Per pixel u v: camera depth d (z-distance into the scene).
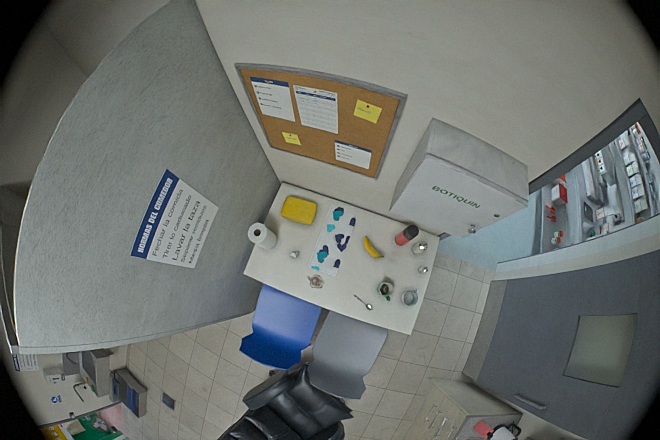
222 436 0.859
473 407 1.123
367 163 0.948
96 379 0.901
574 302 0.873
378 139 0.768
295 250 1.416
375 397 1.785
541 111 0.365
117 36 0.408
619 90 0.140
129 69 0.294
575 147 0.372
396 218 1.469
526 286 1.471
